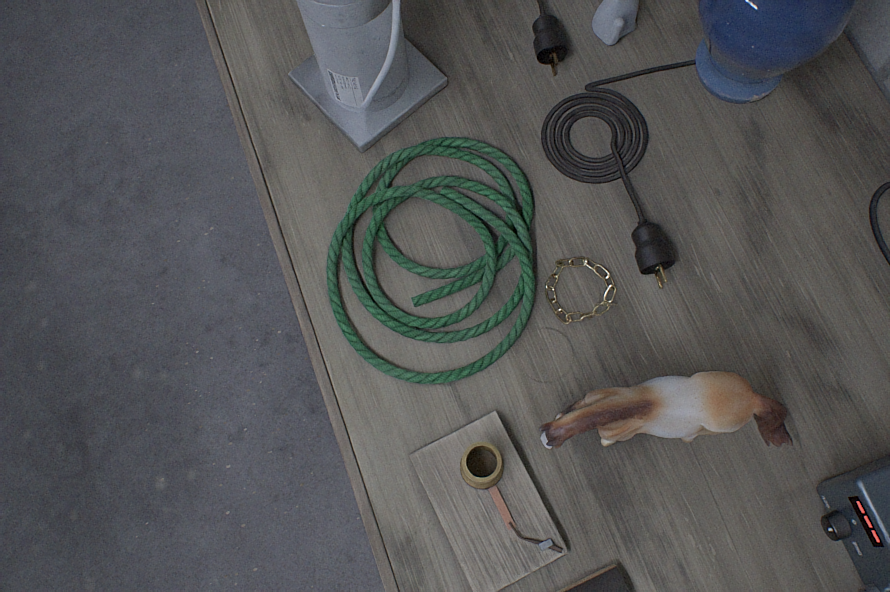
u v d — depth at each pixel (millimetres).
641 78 842
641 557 691
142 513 1495
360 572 1451
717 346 748
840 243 777
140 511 1497
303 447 1525
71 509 1502
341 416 739
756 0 675
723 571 685
